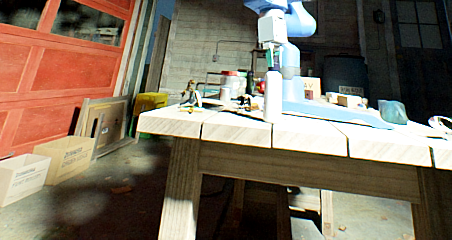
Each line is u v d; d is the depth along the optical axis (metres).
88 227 1.337
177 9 4.207
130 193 1.725
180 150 0.569
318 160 0.546
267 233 1.408
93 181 1.864
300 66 3.665
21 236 1.229
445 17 3.672
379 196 0.511
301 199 1.514
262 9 0.609
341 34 3.745
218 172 0.562
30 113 2.112
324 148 0.456
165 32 4.096
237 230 1.409
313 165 0.544
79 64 2.621
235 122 0.506
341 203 1.829
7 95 1.915
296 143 0.464
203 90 2.989
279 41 0.576
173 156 0.566
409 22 3.769
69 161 1.876
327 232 1.429
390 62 3.507
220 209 1.618
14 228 1.283
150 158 2.427
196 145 0.568
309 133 0.467
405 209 1.816
